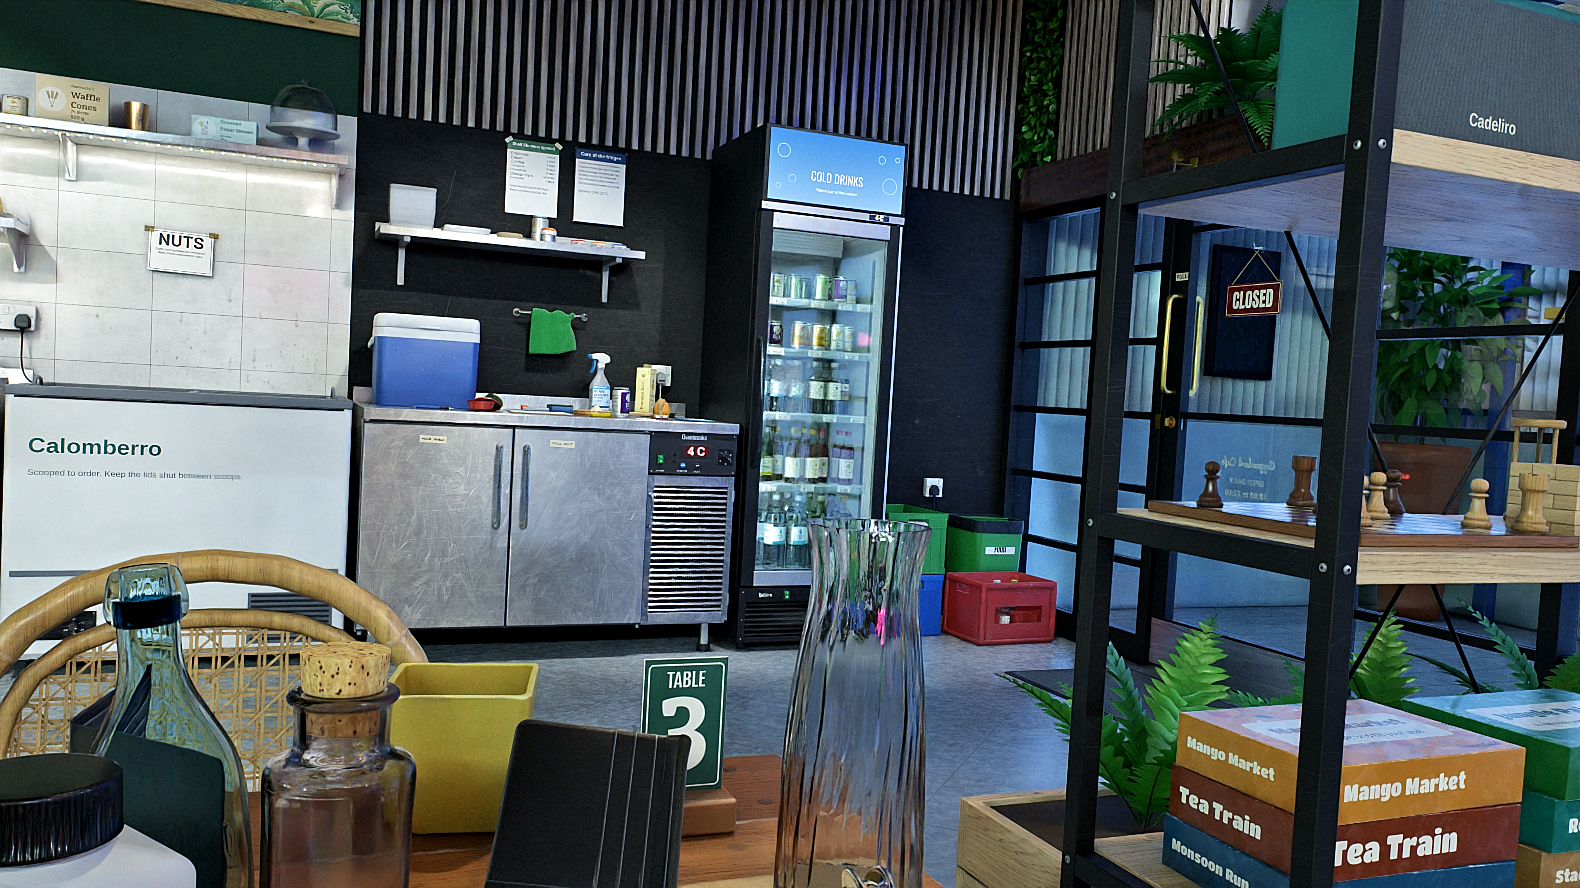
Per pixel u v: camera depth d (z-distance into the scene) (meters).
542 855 0.610
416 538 4.185
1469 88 1.146
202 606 3.945
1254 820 1.165
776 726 3.719
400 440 4.142
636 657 4.555
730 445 4.625
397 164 4.748
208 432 3.917
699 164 5.223
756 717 3.809
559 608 4.395
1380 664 1.799
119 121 4.377
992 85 5.732
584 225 5.048
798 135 4.665
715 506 4.637
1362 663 1.811
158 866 0.418
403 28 4.703
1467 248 1.440
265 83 4.550
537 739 0.655
